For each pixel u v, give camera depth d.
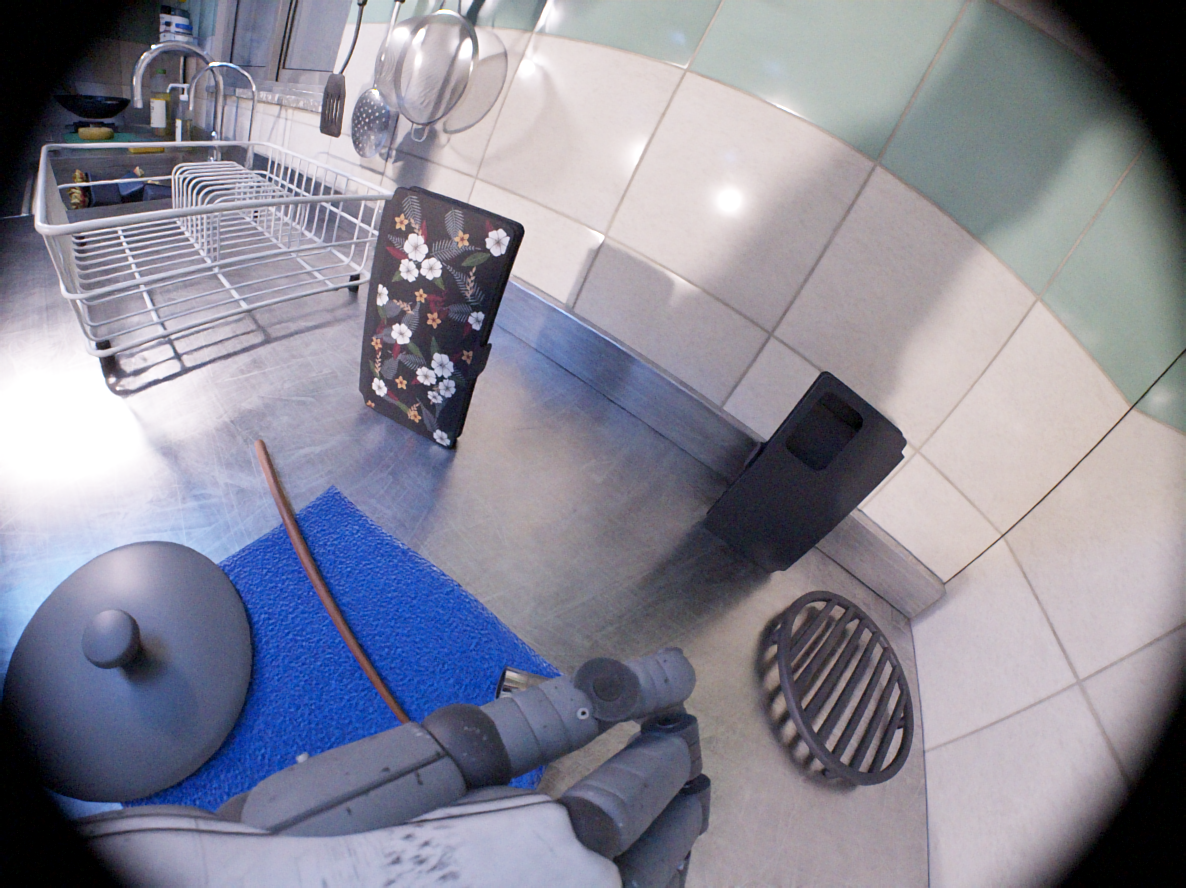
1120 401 0.189
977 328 0.255
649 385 0.415
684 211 0.347
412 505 0.245
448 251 0.209
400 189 0.190
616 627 0.240
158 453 0.171
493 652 0.196
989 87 0.161
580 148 0.359
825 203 0.284
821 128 0.254
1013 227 0.202
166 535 0.146
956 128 0.193
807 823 0.164
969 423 0.289
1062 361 0.216
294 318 0.326
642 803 0.060
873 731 0.214
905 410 0.321
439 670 0.177
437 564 0.223
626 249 0.391
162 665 0.101
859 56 0.203
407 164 0.459
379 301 0.235
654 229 0.368
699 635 0.258
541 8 0.290
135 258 0.274
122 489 0.143
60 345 0.163
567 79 0.326
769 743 0.206
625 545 0.296
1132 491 0.162
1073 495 0.224
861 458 0.258
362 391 0.282
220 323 0.275
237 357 0.259
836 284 0.311
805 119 0.256
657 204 0.355
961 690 0.242
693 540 0.329
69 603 0.089
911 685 0.286
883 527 0.375
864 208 0.268
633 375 0.418
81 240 0.219
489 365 0.400
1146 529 0.140
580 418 0.394
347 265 0.446
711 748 0.194
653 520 0.328
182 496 0.165
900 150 0.228
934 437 0.314
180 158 0.615
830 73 0.223
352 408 0.281
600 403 0.430
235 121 0.618
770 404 0.390
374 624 0.179
